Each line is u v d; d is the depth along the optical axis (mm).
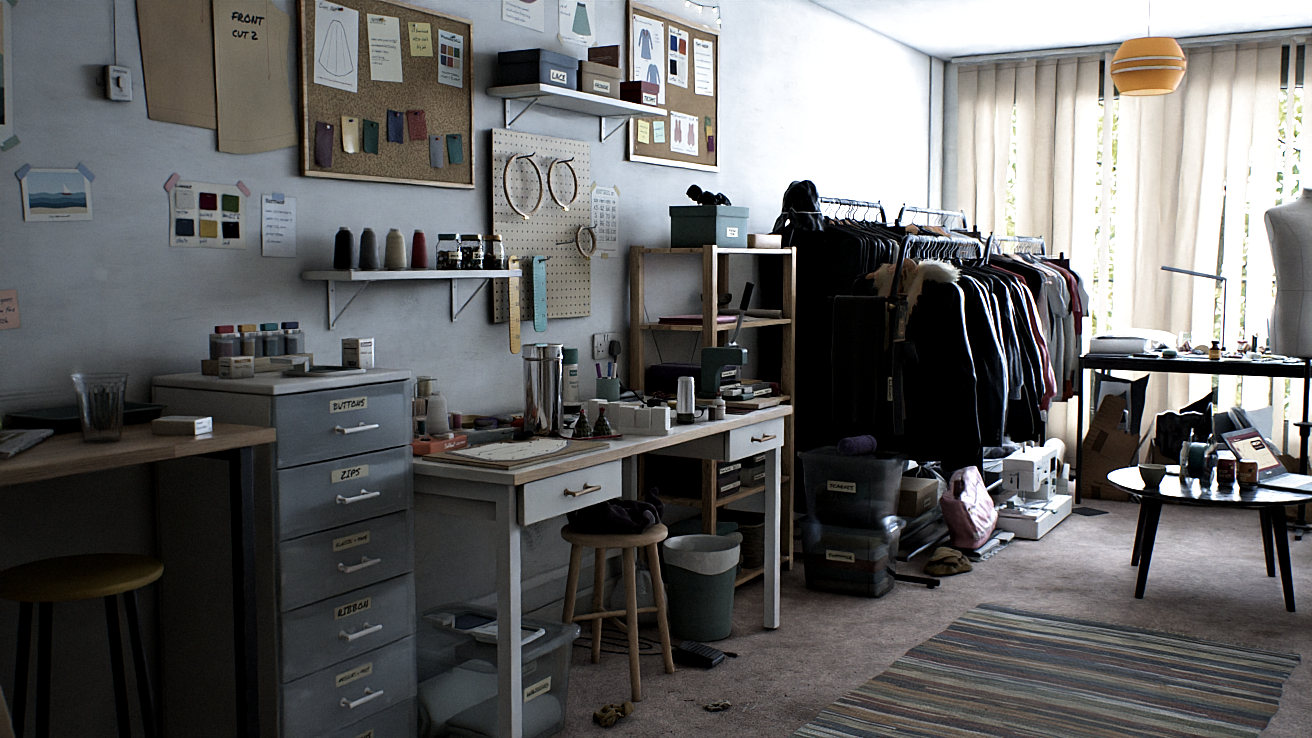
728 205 4368
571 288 4003
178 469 2622
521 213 3692
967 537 4966
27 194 2407
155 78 2645
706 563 3855
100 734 2597
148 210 2646
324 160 3056
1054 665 3674
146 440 2210
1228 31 6326
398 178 3287
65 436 2259
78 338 2516
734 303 5073
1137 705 3344
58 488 2491
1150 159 6640
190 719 2660
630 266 4313
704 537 4093
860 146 6217
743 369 5171
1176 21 6062
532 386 3228
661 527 3502
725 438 3646
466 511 2851
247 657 2376
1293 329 5333
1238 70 6396
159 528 2669
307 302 3050
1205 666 3666
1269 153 6338
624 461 4279
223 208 2814
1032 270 5693
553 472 2844
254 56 2869
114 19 2551
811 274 5085
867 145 6300
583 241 4051
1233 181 6453
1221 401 6572
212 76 2772
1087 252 6837
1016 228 7055
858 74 6153
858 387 4626
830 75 5845
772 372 5210
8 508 2401
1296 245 5286
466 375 3595
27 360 2423
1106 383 6528
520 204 3747
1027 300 5266
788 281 4719
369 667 2720
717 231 4229
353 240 3003
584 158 4036
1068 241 6879
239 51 2831
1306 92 6249
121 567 2325
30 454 2050
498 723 2816
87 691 2567
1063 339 6141
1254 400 6461
